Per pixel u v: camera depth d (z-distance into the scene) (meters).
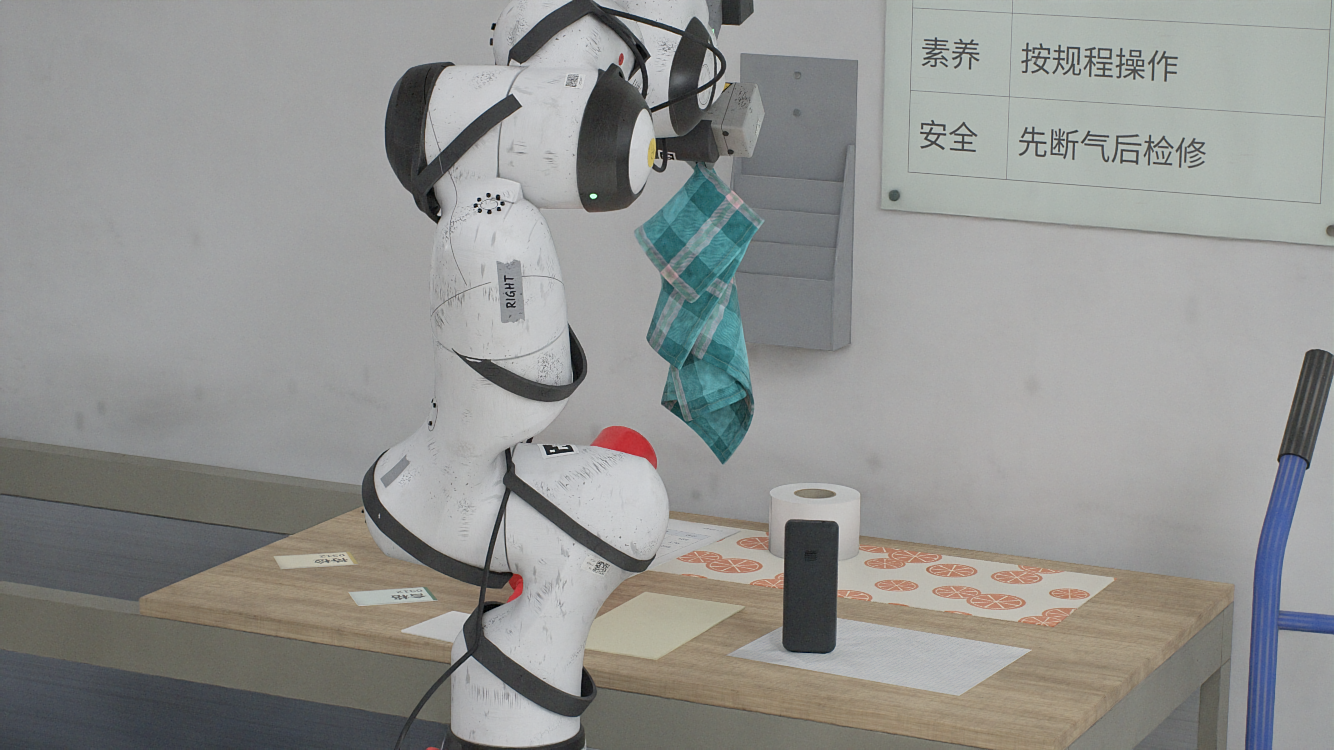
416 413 3.611
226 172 3.666
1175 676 3.013
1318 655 3.192
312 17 3.578
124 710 3.779
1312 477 3.161
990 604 3.092
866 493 3.380
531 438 2.649
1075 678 2.856
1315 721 3.205
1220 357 3.181
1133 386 3.227
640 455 3.151
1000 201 3.248
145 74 3.691
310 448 3.683
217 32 3.637
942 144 3.265
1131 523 3.254
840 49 3.302
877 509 3.378
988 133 3.241
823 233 3.315
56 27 3.735
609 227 3.459
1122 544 3.263
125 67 3.702
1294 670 3.205
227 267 3.689
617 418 3.497
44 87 3.758
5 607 3.154
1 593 3.154
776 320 3.337
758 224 3.088
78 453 3.763
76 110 3.743
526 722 2.604
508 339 2.454
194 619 3.054
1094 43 3.174
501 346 2.456
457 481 2.542
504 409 2.493
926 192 3.282
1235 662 3.232
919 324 3.318
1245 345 3.167
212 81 3.652
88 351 3.799
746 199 3.357
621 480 2.572
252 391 3.705
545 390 2.486
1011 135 3.230
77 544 3.766
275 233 3.651
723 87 2.982
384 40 3.542
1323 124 3.087
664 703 2.841
